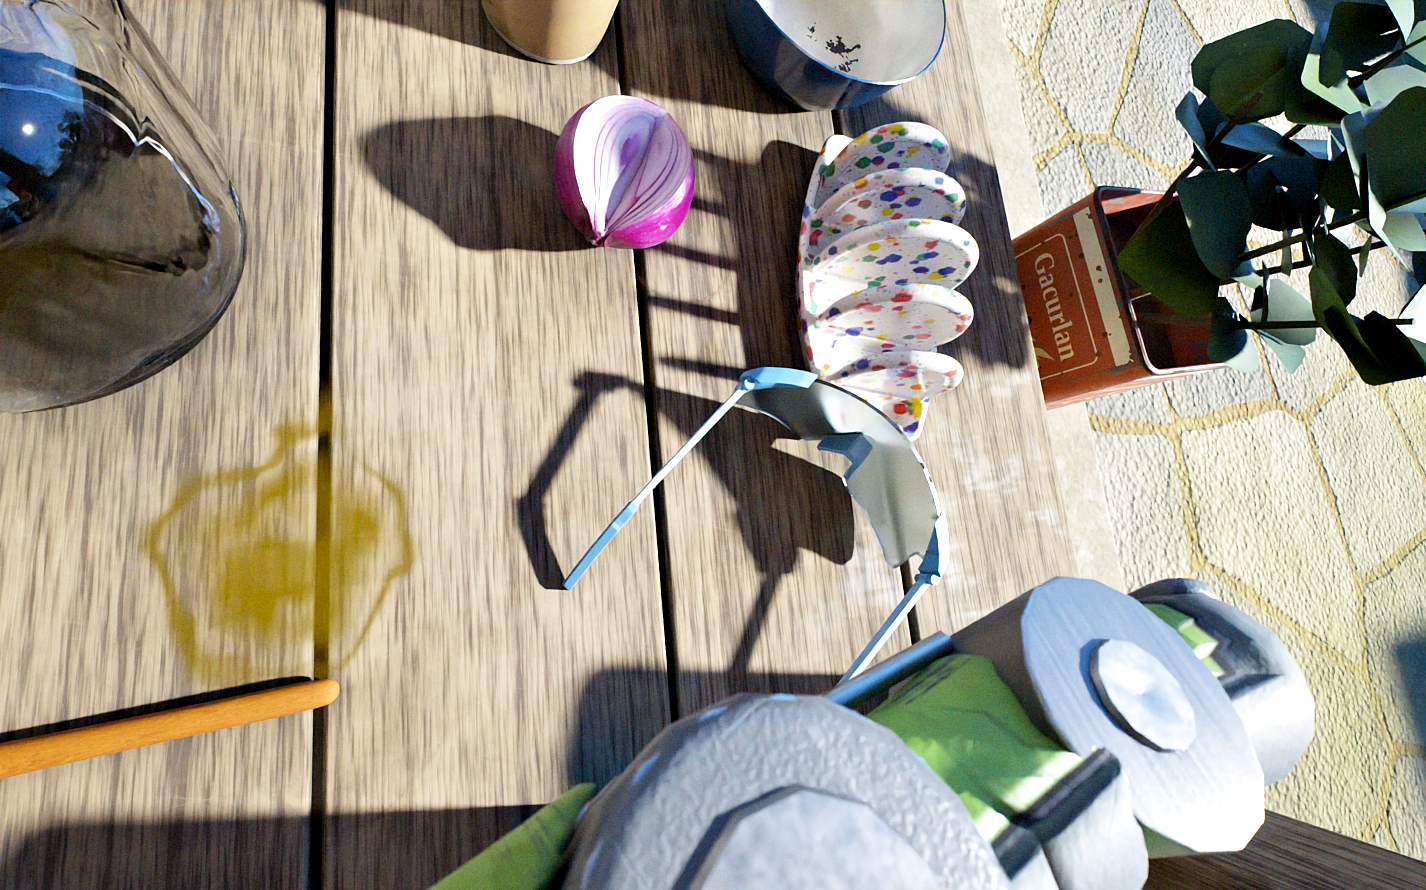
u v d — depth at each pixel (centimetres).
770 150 36.0
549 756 25.0
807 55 30.7
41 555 20.5
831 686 30.4
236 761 21.3
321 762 23.6
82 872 19.3
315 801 22.7
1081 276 44.0
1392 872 36.1
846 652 31.1
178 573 21.7
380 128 27.7
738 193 34.5
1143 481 161.8
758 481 31.2
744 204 34.5
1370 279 237.4
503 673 25.0
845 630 31.4
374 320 25.9
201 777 20.9
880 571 32.9
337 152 26.8
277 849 21.2
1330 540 189.7
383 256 26.6
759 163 35.5
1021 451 38.7
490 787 24.0
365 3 28.6
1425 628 200.1
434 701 23.9
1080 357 44.8
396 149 27.8
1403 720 184.7
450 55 29.7
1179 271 37.8
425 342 26.5
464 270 27.8
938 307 29.4
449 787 23.5
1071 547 38.6
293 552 23.1
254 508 22.9
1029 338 41.1
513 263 28.7
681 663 27.8
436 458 25.7
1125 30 206.1
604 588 27.2
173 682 21.1
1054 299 46.2
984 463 37.3
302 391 24.4
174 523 22.0
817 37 38.8
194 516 22.2
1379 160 28.9
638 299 32.2
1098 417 160.9
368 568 24.0
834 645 31.0
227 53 25.9
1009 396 39.3
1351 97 34.5
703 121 34.6
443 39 29.7
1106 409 162.3
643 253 31.5
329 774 22.2
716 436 30.9
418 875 22.6
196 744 21.0
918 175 29.5
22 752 18.6
